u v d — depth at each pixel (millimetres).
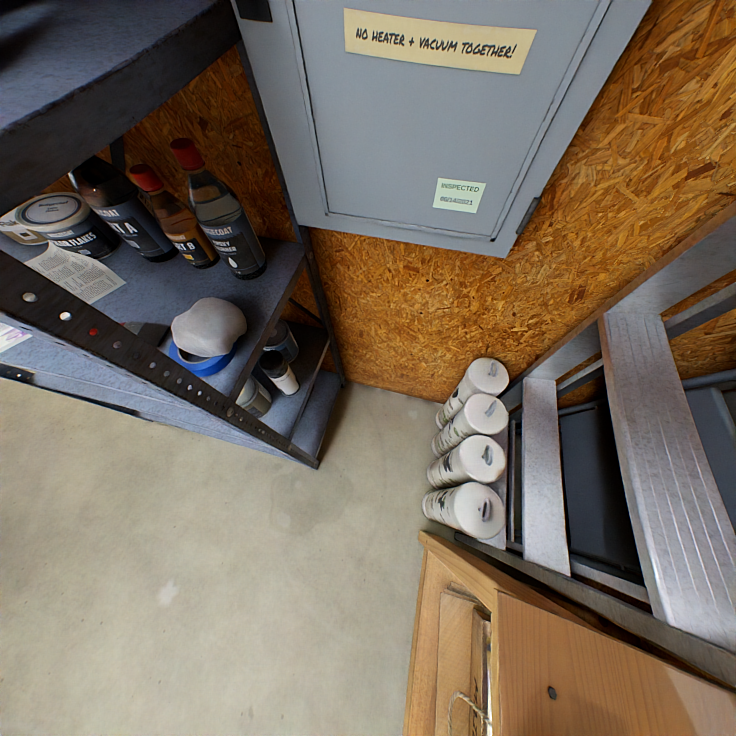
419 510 1161
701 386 698
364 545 1110
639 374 452
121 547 1139
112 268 644
